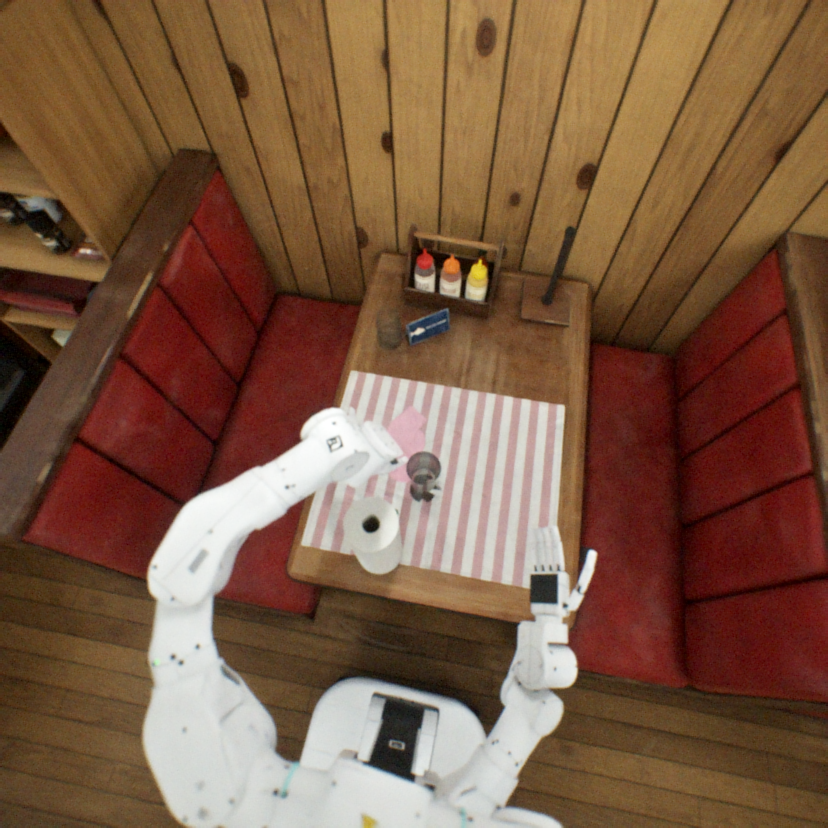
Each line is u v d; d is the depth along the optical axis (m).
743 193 1.390
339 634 1.960
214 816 0.665
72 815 1.705
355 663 1.916
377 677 1.897
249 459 1.784
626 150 1.344
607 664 1.528
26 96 1.189
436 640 1.955
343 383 1.586
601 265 1.712
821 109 1.173
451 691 1.880
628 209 1.502
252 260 1.861
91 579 2.035
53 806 1.715
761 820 1.723
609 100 1.240
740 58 1.113
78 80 1.323
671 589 1.615
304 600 1.598
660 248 1.605
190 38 1.288
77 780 1.747
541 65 1.199
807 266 1.402
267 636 1.953
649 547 1.668
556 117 1.301
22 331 2.104
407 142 1.439
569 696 1.877
